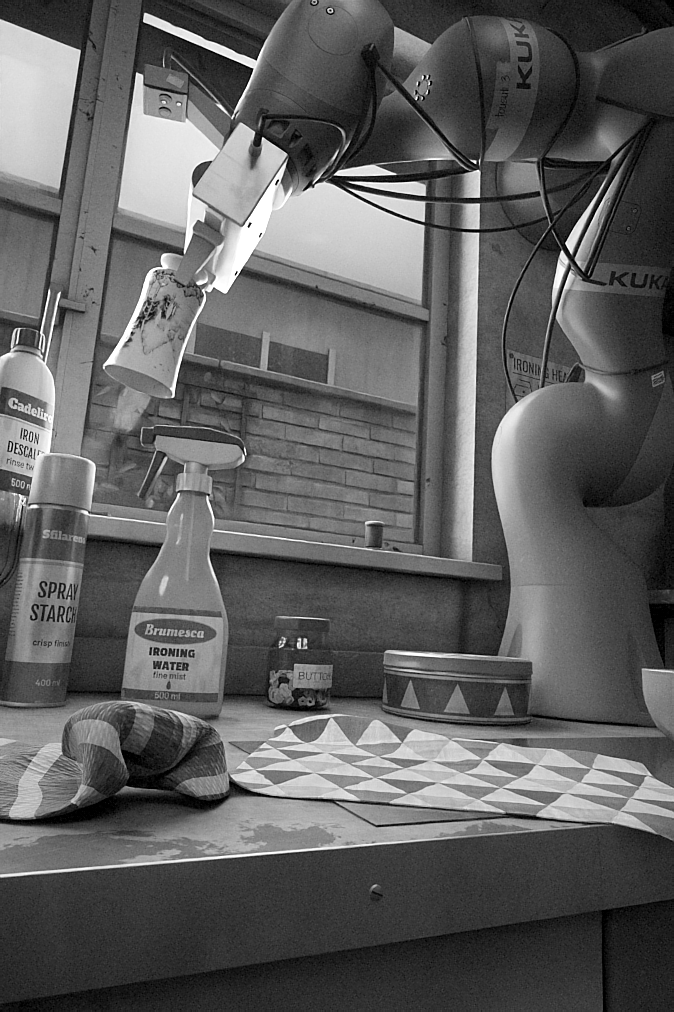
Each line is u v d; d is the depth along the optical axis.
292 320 4.903
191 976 0.252
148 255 4.499
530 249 1.197
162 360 0.595
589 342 0.855
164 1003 0.247
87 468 0.660
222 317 4.667
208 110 0.650
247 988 0.260
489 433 1.095
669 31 0.718
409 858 0.270
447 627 1.006
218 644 0.614
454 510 1.115
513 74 0.685
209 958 0.232
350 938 0.255
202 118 0.653
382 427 2.919
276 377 2.695
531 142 0.743
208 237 0.595
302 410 2.762
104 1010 0.238
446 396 1.184
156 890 0.228
